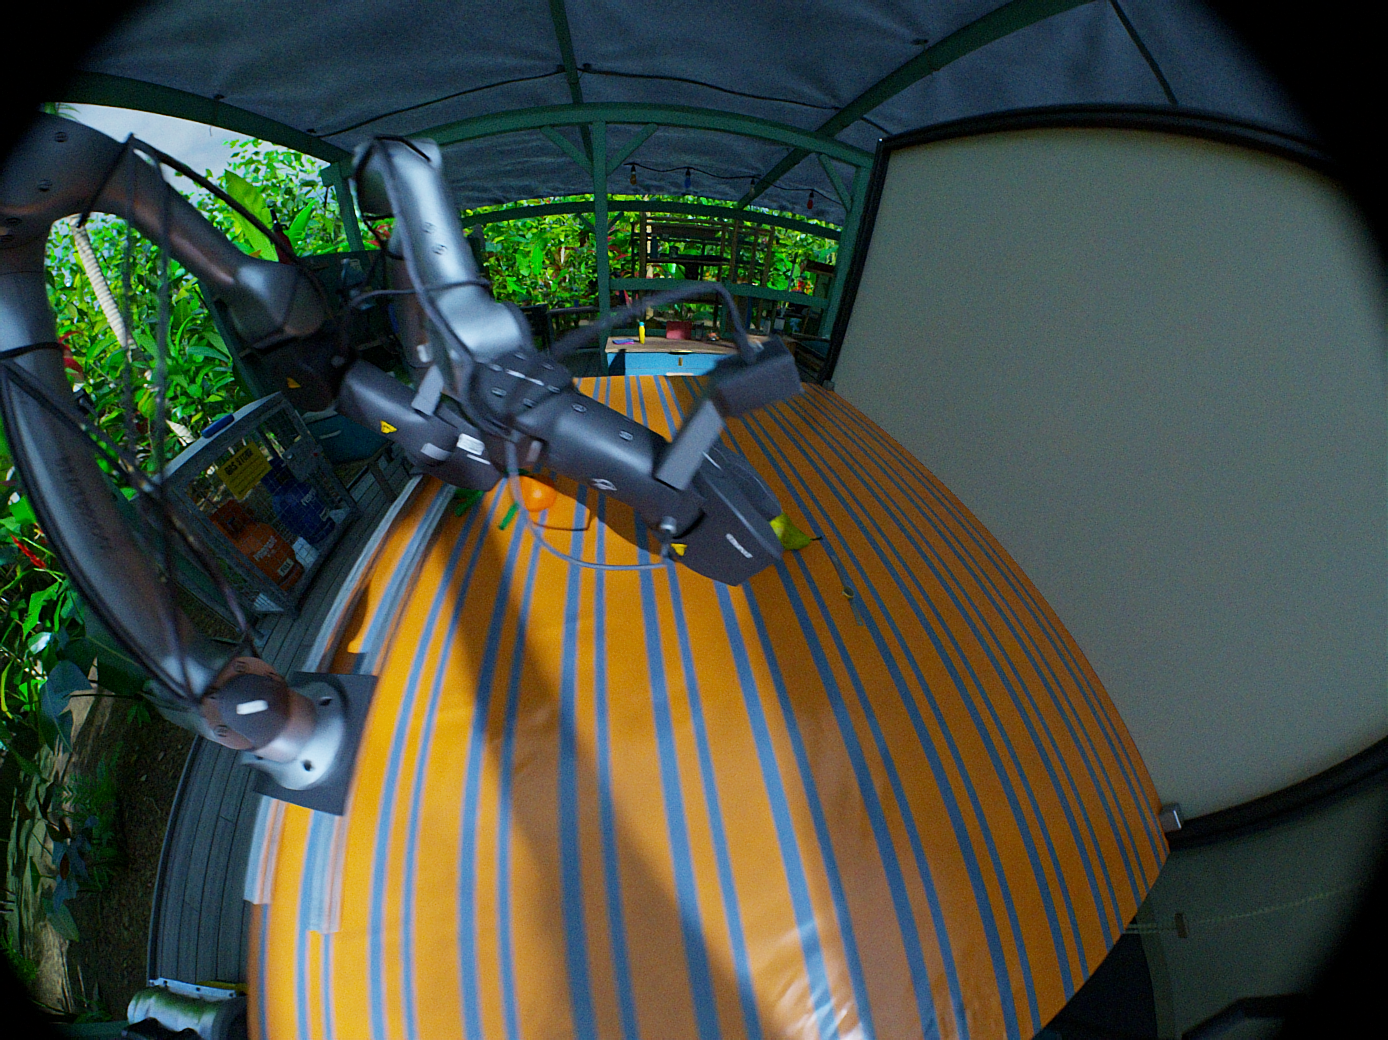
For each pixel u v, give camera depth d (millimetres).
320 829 142
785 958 135
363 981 82
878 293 621
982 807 192
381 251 183
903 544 429
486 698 262
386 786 194
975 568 403
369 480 1804
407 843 168
